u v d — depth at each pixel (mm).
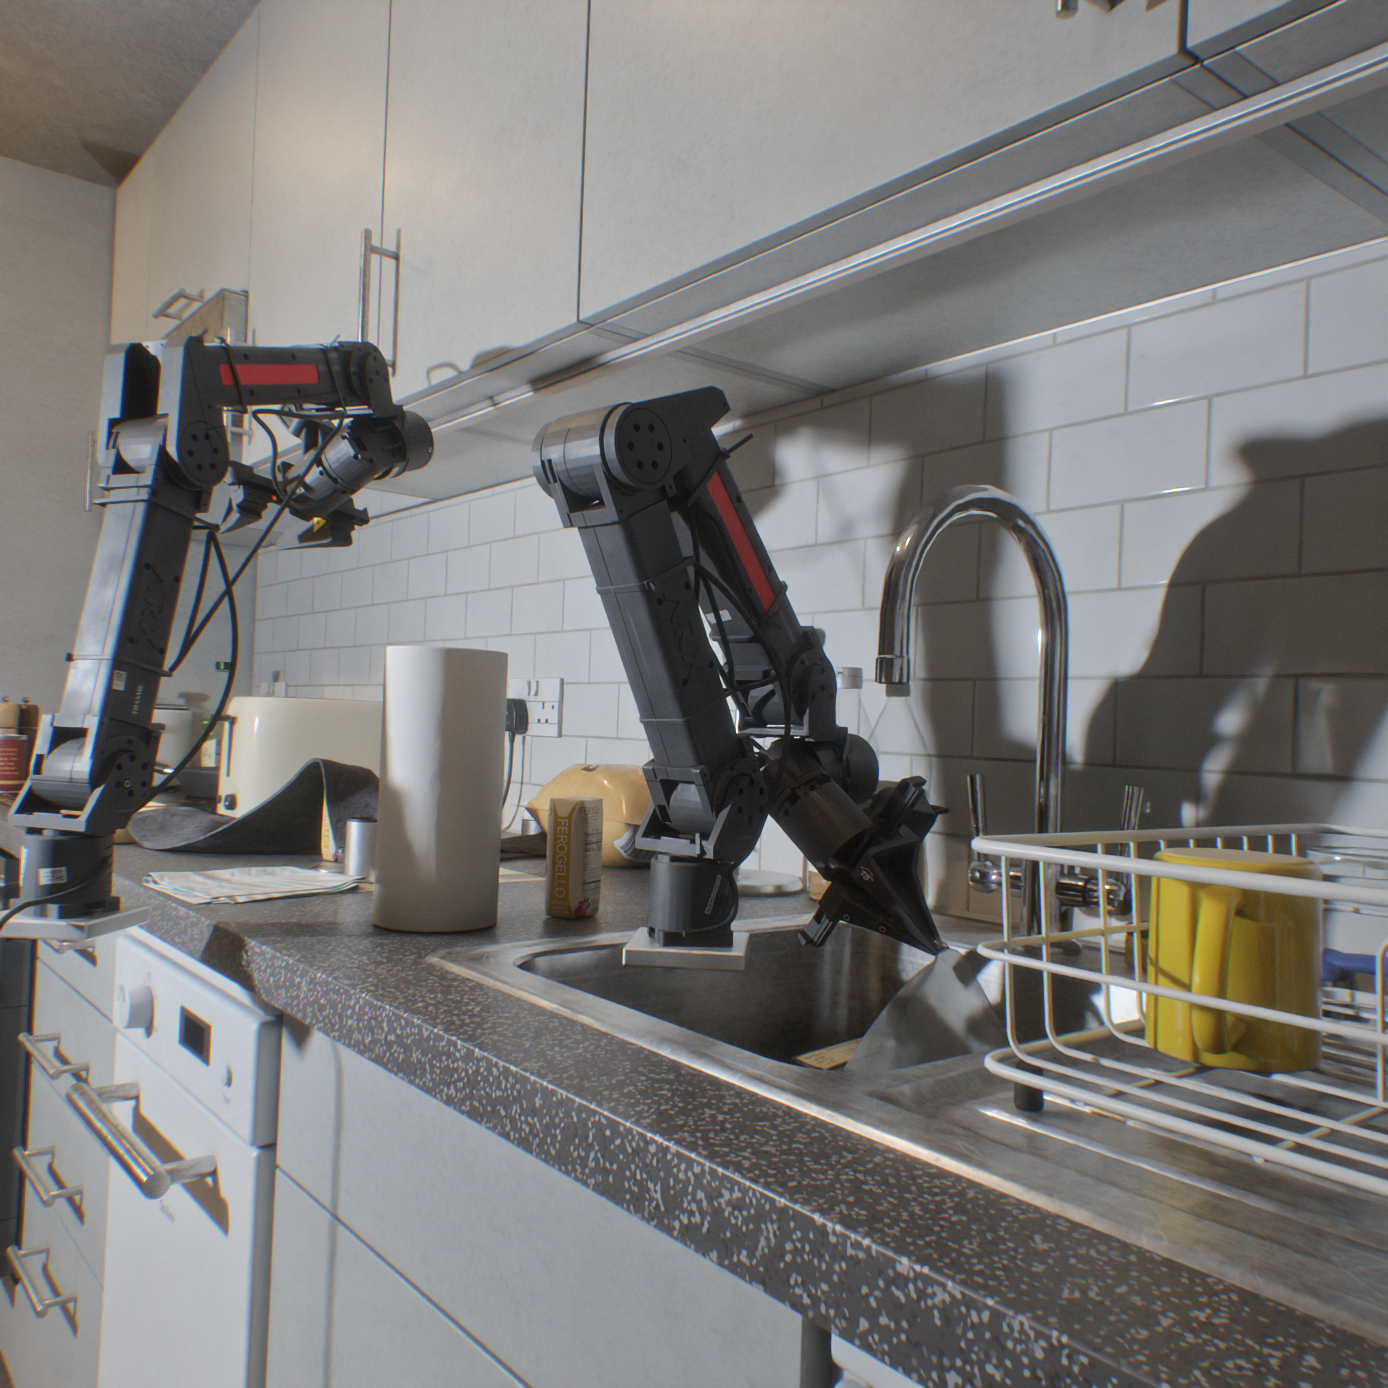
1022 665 1106
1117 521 1036
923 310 1058
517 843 1514
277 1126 960
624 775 1400
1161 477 1006
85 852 898
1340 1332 359
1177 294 1002
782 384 1295
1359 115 714
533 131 1197
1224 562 961
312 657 2485
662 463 797
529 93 1207
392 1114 792
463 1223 711
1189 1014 574
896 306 1050
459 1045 641
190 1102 1081
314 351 1118
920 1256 398
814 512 1329
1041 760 970
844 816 907
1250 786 938
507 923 1006
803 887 1302
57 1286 1512
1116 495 1038
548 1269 637
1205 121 716
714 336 1146
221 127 2010
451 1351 716
